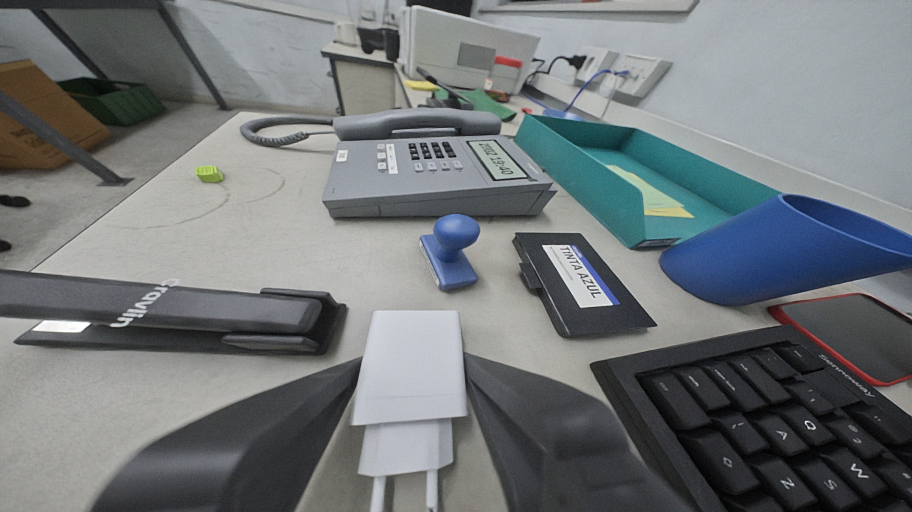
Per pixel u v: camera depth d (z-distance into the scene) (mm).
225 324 93
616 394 122
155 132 1454
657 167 428
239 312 96
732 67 374
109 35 1490
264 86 1872
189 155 232
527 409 60
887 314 217
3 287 82
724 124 388
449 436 95
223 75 1765
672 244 253
